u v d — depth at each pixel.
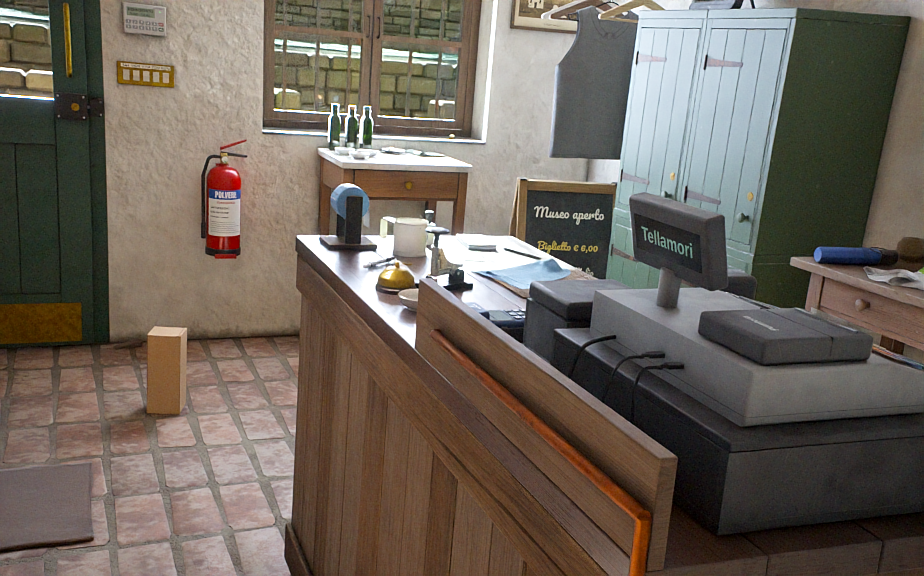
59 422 3.424
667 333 1.164
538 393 1.148
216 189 4.125
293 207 4.436
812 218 3.191
